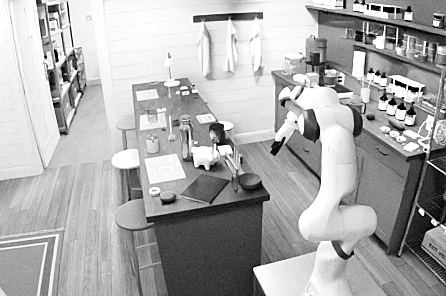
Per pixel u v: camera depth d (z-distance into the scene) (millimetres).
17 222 2947
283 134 1609
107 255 2595
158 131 2495
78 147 4427
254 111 4227
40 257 2532
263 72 4054
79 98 6157
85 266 2472
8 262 2447
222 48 3808
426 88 2499
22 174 3721
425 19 2361
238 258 1880
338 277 1086
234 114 4172
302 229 1027
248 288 2012
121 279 2363
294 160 3913
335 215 1000
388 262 2375
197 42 3659
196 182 1835
